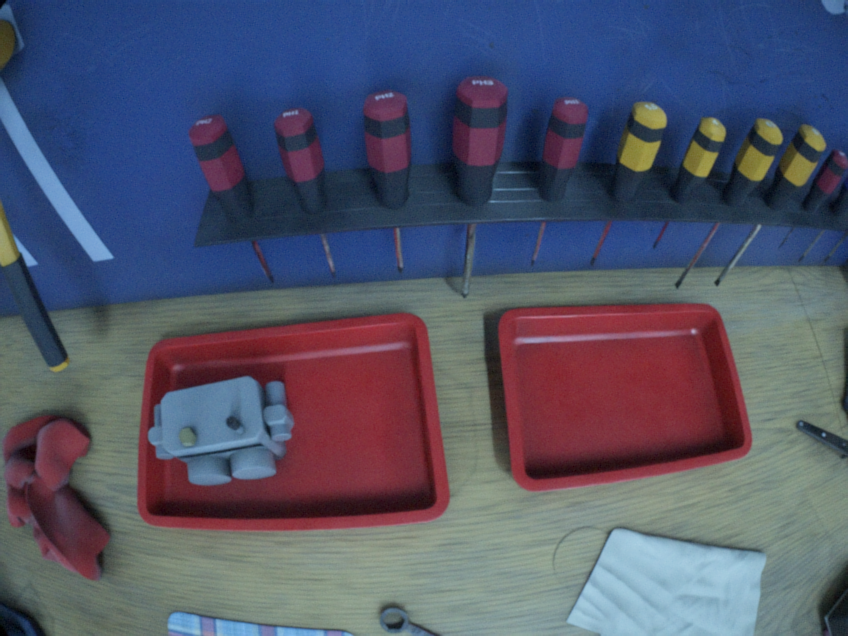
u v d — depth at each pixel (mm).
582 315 473
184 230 432
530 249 506
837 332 503
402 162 322
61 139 299
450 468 439
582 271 548
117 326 514
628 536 392
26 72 226
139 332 510
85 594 344
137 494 376
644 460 432
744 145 326
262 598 370
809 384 466
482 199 360
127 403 464
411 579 386
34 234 390
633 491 421
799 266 559
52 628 310
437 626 362
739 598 347
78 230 400
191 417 380
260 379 478
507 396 432
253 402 388
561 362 487
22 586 328
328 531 407
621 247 510
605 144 379
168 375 472
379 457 440
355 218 363
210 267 488
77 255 436
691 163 334
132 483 418
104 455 431
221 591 370
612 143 377
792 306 524
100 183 355
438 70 312
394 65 306
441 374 486
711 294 533
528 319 475
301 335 467
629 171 338
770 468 419
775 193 363
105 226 406
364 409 464
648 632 344
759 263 549
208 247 459
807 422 431
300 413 461
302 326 468
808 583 340
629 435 446
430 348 500
